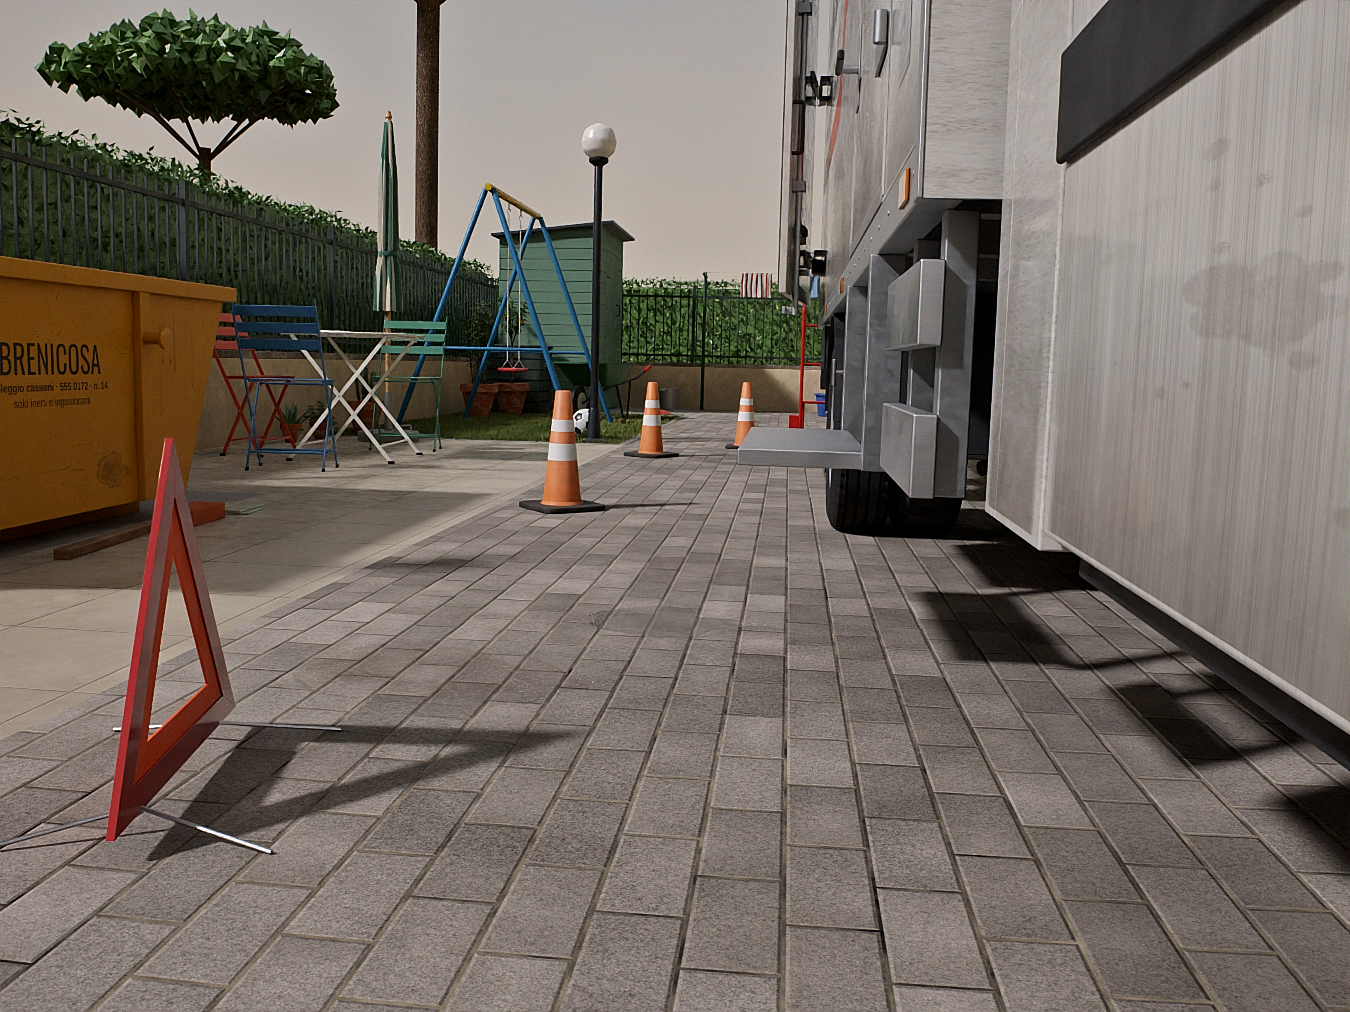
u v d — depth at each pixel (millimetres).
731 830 1382
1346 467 426
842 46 3559
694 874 1259
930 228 1487
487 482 5261
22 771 1496
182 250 6534
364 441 7569
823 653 2258
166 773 1397
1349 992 1025
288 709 1806
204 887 1188
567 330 12978
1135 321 701
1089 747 1718
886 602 2770
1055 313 925
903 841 1360
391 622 2426
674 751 1662
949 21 1200
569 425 4318
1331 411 440
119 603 2529
